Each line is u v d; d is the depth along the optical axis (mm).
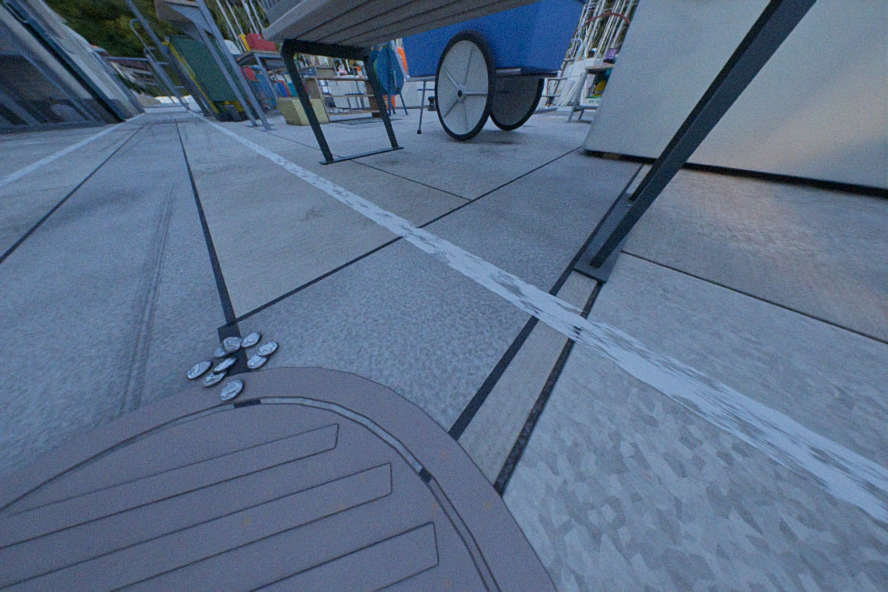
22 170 1039
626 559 146
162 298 344
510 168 891
